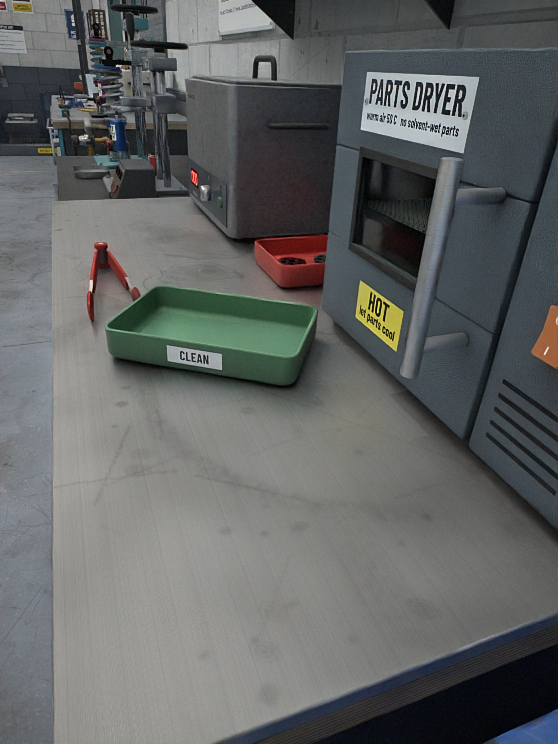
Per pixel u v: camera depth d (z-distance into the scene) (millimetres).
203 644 233
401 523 302
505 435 315
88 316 525
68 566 266
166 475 328
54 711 207
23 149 6702
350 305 475
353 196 442
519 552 287
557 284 266
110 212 887
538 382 286
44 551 1366
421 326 310
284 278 605
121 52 5403
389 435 375
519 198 279
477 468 347
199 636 237
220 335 492
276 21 1308
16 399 1964
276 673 224
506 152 282
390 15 958
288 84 684
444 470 344
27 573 1306
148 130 2336
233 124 675
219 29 1878
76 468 330
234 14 1707
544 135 258
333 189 474
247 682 220
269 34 1494
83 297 566
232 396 410
